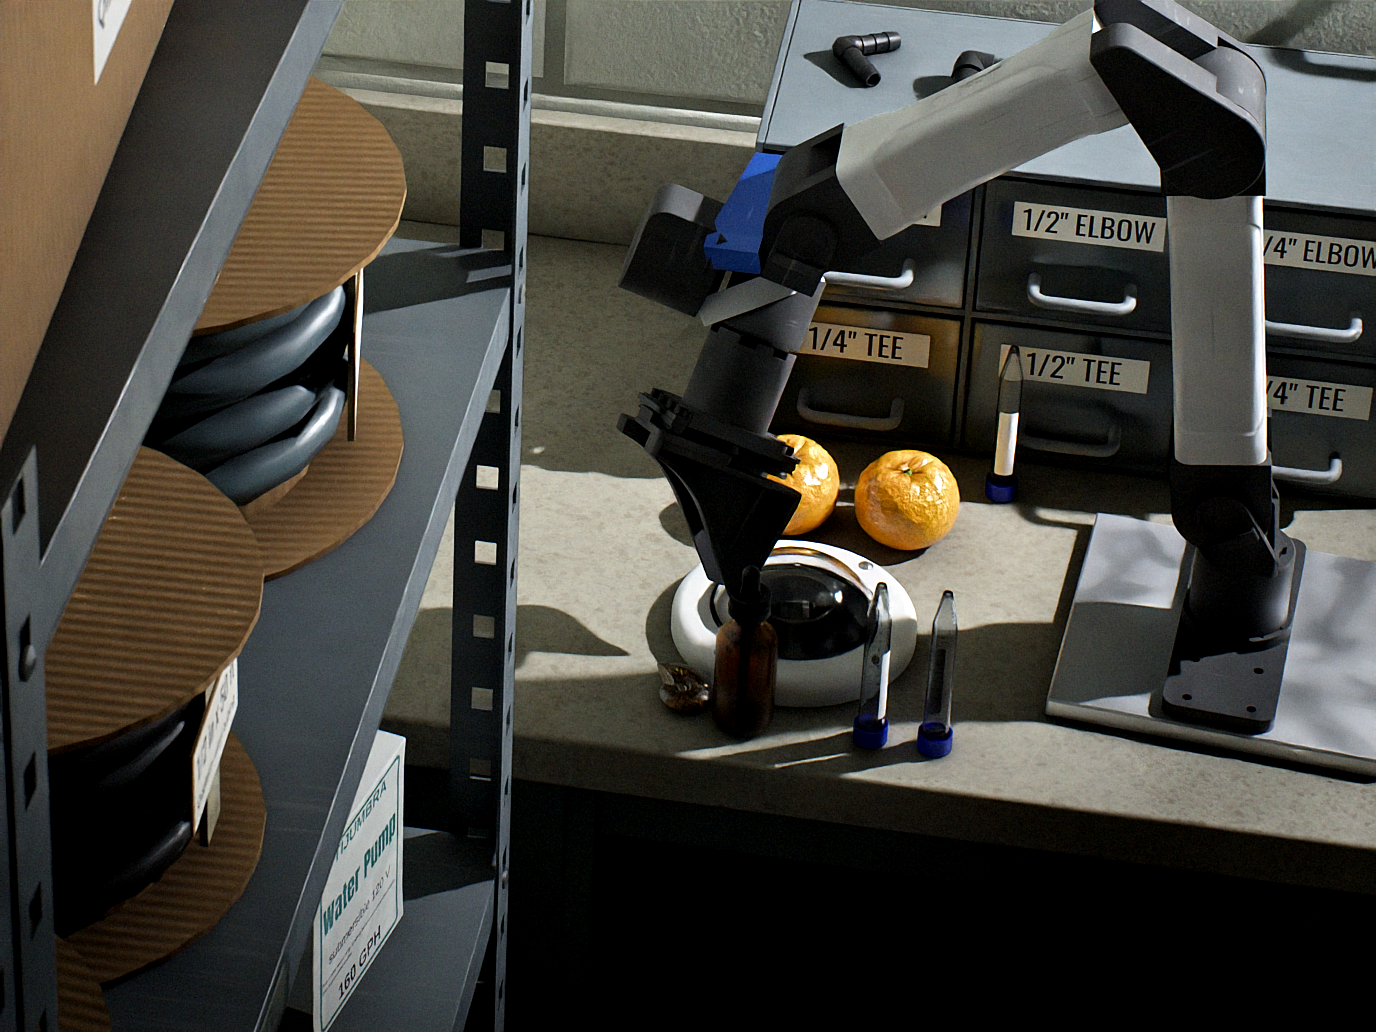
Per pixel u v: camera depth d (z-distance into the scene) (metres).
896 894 2.900
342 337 1.970
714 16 2.974
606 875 2.716
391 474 1.989
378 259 2.168
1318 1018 2.963
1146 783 2.521
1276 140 2.754
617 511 2.758
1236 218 2.456
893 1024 2.940
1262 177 2.438
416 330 2.109
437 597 2.670
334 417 1.966
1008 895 2.888
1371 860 2.477
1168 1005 2.910
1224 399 2.524
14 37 1.255
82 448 1.280
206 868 1.734
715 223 2.543
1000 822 2.513
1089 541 2.719
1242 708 2.549
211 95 1.476
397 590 1.914
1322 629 2.638
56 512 1.250
